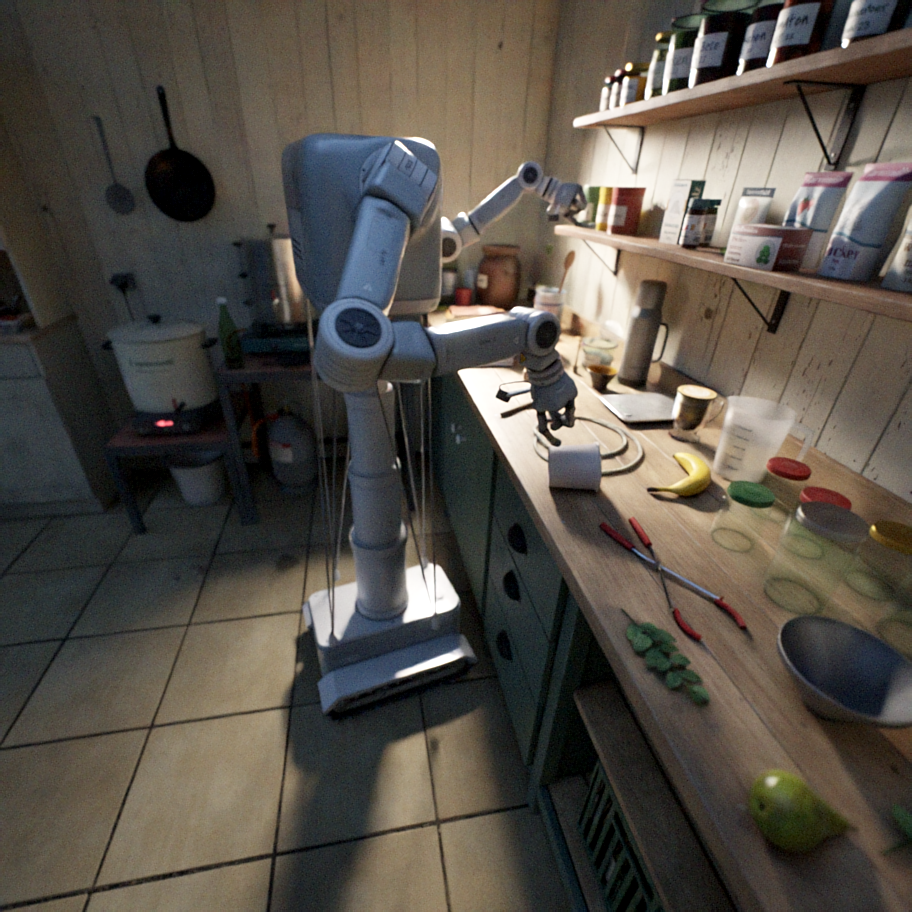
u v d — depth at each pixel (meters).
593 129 1.802
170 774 1.329
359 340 0.587
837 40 0.896
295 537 2.222
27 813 1.239
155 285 2.236
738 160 1.143
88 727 1.435
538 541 0.999
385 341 0.601
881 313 0.666
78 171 1.979
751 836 0.452
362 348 0.587
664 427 1.228
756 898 0.415
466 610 1.866
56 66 1.813
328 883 1.131
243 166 2.069
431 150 0.828
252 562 2.069
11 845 1.179
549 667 1.024
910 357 0.814
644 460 1.075
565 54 1.981
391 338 0.607
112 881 1.125
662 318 1.474
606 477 1.008
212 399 2.188
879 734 0.543
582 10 1.818
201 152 2.019
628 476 1.014
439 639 1.580
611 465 1.052
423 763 1.369
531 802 1.252
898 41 0.640
